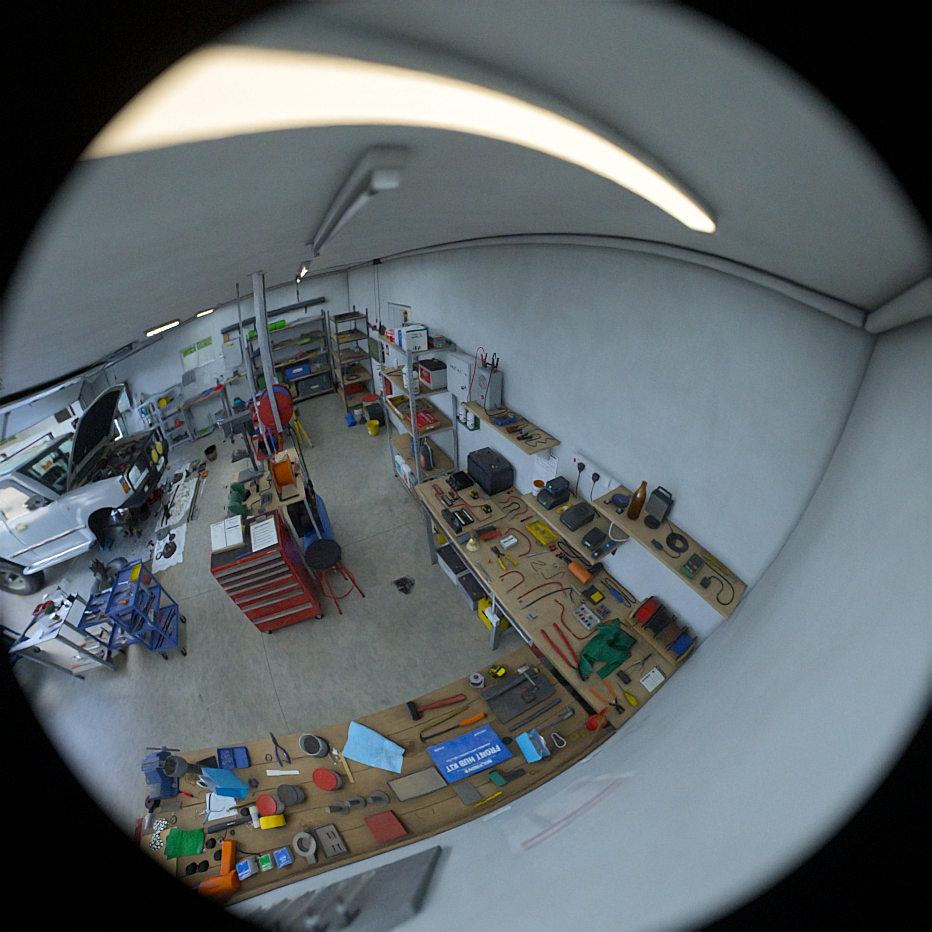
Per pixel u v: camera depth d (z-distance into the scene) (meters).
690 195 0.276
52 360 0.523
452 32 0.063
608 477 1.639
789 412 0.711
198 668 1.610
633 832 0.153
